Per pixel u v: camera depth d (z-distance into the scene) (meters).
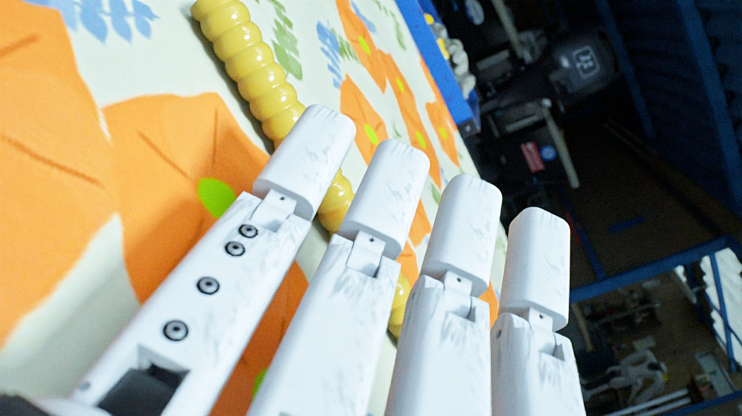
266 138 0.137
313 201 0.088
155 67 0.103
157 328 0.054
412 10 0.787
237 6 0.119
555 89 2.260
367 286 0.075
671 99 4.042
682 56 3.279
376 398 0.134
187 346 0.054
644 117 4.868
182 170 0.099
